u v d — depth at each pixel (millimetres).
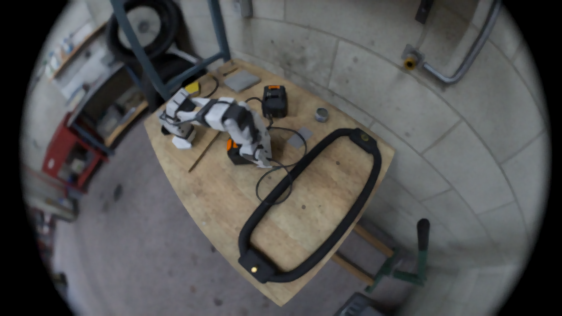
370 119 470
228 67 683
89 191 1019
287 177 394
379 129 468
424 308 427
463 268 389
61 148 495
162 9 604
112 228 876
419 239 257
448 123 258
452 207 364
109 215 936
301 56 478
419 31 181
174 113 261
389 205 699
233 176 421
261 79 621
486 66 98
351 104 486
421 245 261
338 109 538
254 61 669
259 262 296
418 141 372
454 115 233
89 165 1005
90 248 665
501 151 136
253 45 584
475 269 286
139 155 1293
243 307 730
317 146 436
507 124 101
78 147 918
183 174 421
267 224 362
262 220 367
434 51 186
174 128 352
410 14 167
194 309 670
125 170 1202
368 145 437
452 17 99
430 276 626
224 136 483
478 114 171
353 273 796
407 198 559
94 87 728
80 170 924
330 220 365
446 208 393
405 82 296
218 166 434
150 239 908
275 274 287
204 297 739
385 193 665
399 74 294
